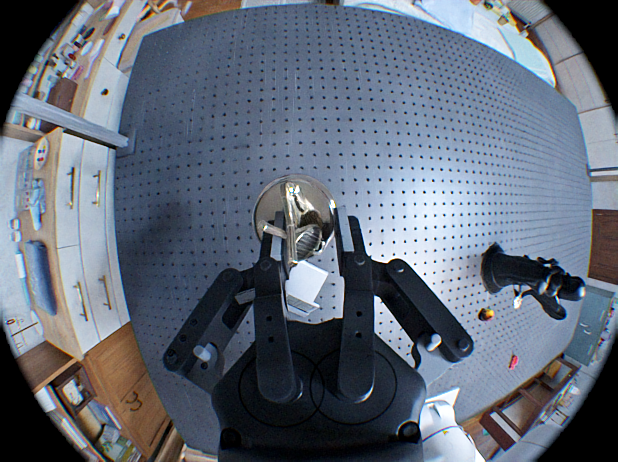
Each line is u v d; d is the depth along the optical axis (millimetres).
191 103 428
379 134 458
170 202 439
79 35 431
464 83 464
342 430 60
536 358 553
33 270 390
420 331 94
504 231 493
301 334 89
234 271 113
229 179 445
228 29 419
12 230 370
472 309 498
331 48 440
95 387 588
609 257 1102
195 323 92
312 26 433
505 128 478
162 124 426
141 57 405
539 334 540
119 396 701
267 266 112
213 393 72
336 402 69
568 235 526
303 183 154
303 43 435
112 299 782
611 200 1058
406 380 71
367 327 84
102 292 719
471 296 495
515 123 481
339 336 88
